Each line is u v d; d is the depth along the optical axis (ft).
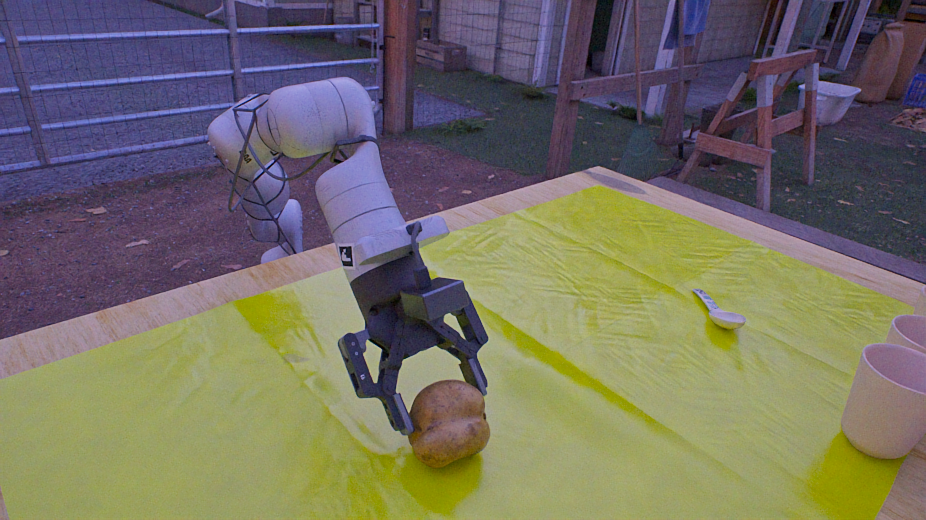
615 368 2.248
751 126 11.905
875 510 1.737
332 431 1.853
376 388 1.716
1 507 1.557
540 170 11.247
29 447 1.733
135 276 6.974
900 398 1.755
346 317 2.426
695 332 2.502
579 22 9.429
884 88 18.894
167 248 7.620
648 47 21.117
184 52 19.066
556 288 2.748
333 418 1.896
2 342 2.147
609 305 2.647
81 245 7.539
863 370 1.852
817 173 12.231
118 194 8.996
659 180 10.481
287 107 1.791
